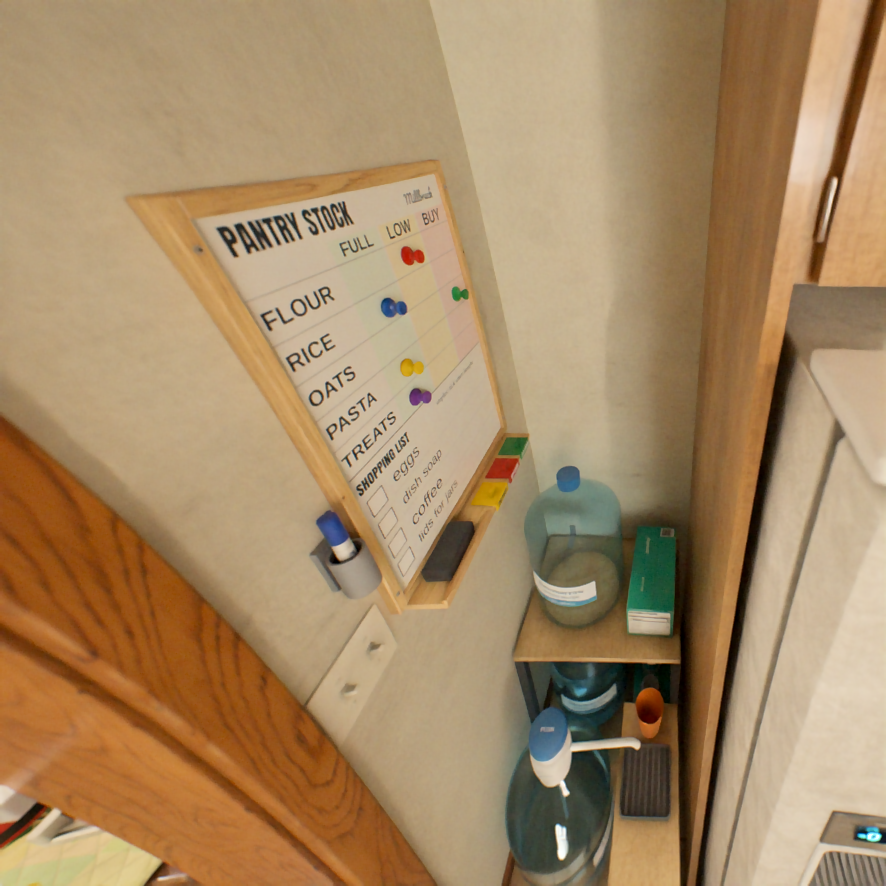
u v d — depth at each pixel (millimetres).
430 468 740
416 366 653
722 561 594
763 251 374
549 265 992
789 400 409
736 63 588
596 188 901
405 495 676
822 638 328
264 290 449
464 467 860
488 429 965
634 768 1175
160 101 387
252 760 471
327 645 564
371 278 591
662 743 1228
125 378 362
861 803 453
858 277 361
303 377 492
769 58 383
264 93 468
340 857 609
